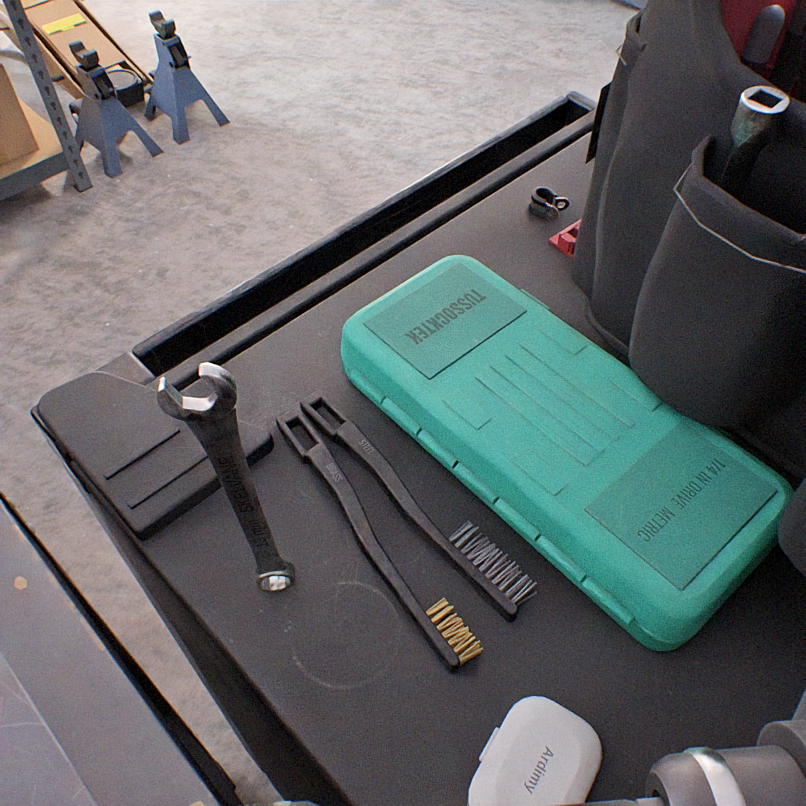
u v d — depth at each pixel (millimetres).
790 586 404
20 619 352
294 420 460
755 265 315
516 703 349
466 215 590
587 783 326
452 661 368
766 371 355
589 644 386
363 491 440
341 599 400
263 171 2028
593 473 391
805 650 384
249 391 485
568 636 388
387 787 346
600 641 386
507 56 2384
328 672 377
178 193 1972
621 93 397
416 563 413
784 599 400
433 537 409
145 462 437
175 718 920
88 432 450
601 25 2502
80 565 1340
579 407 414
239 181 2002
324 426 455
